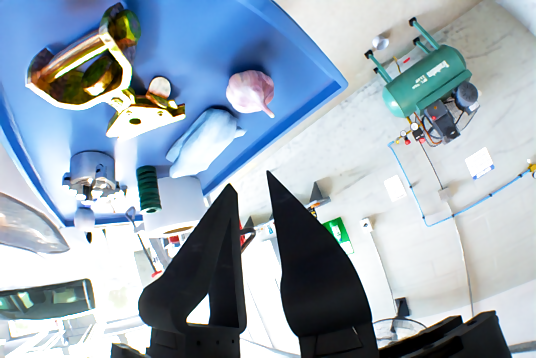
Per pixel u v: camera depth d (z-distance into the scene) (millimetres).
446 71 855
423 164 1331
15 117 78
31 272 392
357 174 1777
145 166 292
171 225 327
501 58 654
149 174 291
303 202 2236
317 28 941
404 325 982
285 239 60
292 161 2344
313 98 285
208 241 72
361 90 1704
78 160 180
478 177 969
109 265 2059
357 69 1419
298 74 232
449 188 1164
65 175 165
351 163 1820
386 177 1574
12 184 265
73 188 172
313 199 1933
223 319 74
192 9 112
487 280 780
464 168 1067
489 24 637
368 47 1184
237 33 150
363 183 1733
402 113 1179
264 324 2763
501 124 779
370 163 1682
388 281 1479
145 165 292
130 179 311
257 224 2812
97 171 193
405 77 1075
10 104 65
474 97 738
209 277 66
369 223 1631
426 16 887
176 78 171
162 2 95
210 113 224
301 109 300
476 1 622
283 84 242
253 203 2865
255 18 140
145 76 150
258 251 2614
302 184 2244
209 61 169
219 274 85
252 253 2915
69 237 578
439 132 1049
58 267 538
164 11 102
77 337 3267
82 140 172
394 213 1513
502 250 730
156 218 327
